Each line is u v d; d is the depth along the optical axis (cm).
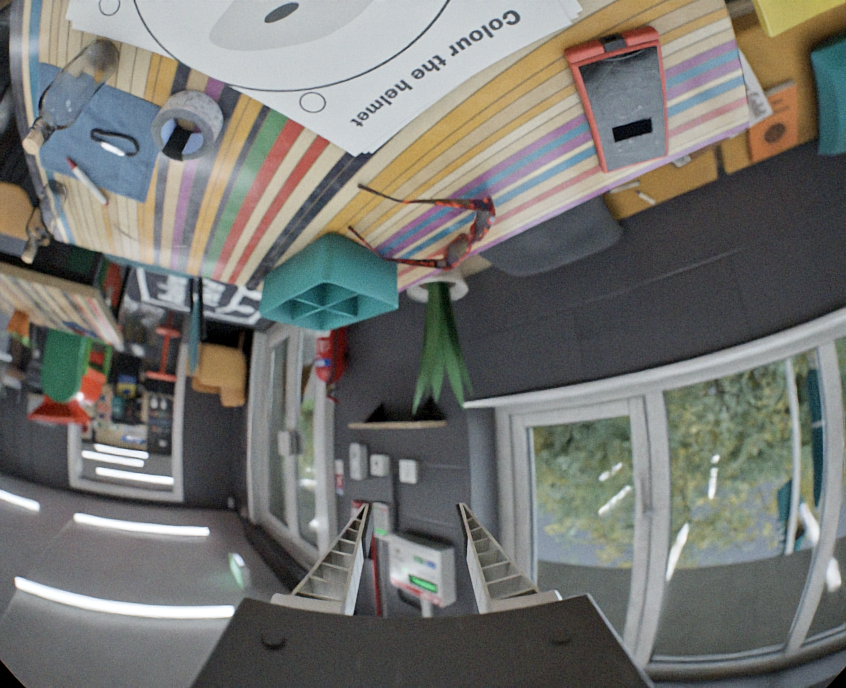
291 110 22.2
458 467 107.2
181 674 53.2
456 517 15.4
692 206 65.7
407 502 121.5
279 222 37.6
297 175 30.3
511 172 31.5
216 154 25.7
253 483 285.1
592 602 6.2
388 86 21.2
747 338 51.6
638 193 66.7
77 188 23.6
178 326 311.2
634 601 61.5
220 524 295.7
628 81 18.6
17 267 38.0
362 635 5.6
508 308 106.5
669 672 37.5
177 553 187.5
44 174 19.2
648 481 74.2
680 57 16.0
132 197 28.1
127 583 108.9
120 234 34.1
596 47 16.5
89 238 33.1
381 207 36.5
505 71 20.4
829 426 36.0
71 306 56.3
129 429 676.0
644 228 76.0
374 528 133.3
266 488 279.6
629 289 77.2
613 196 69.7
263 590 167.0
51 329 165.0
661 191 66.0
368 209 36.7
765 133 38.9
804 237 41.3
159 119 17.7
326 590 9.3
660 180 62.3
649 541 67.3
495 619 6.2
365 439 151.8
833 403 36.6
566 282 92.2
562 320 90.9
